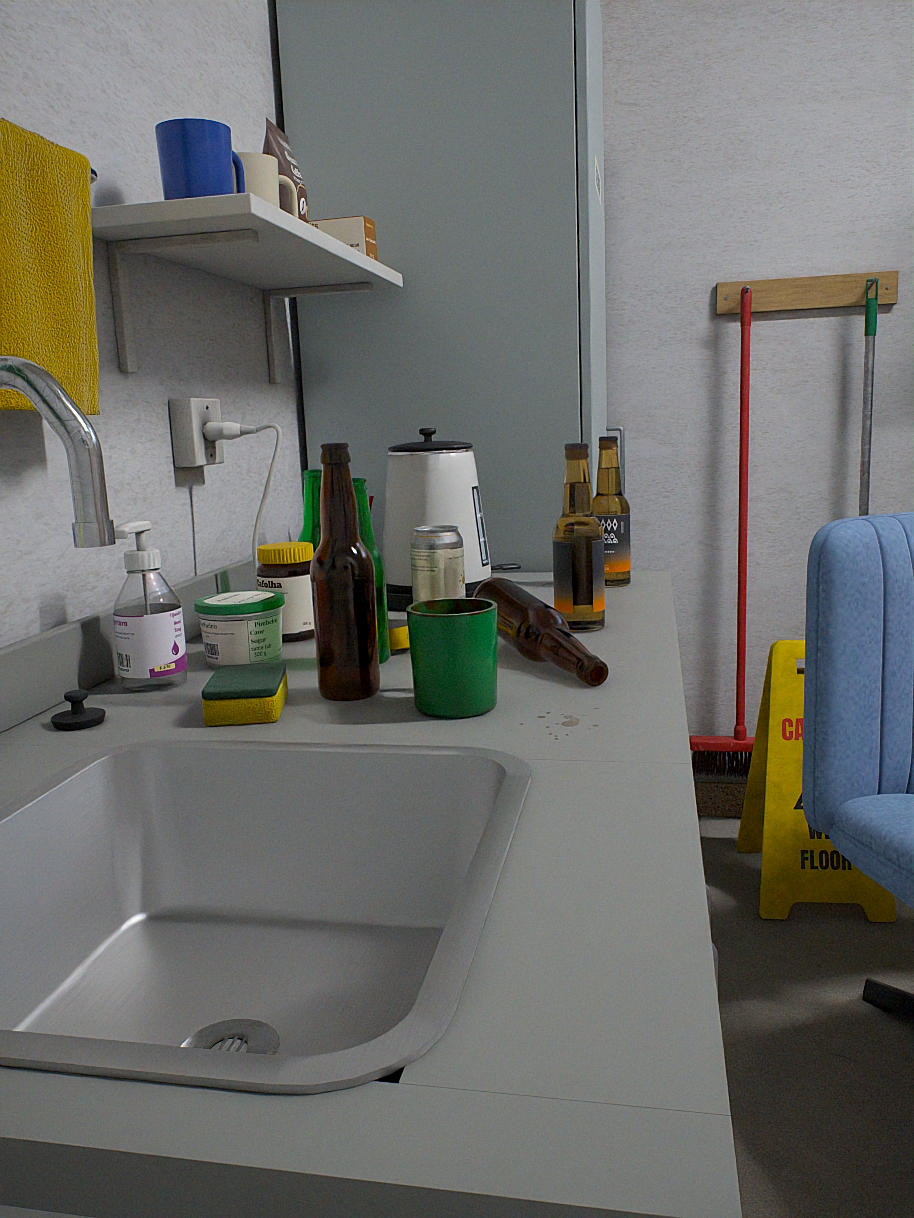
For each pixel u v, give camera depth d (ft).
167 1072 1.273
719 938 7.123
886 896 7.242
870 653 5.309
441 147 4.984
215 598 3.523
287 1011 2.156
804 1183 4.851
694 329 8.486
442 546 3.890
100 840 2.481
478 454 5.253
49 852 2.280
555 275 4.996
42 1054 1.321
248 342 4.774
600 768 2.331
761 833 8.343
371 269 4.522
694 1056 1.281
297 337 5.433
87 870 2.417
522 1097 1.218
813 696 5.404
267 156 3.848
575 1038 1.328
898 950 6.868
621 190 8.383
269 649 3.468
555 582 3.804
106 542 1.839
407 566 4.358
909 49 7.762
